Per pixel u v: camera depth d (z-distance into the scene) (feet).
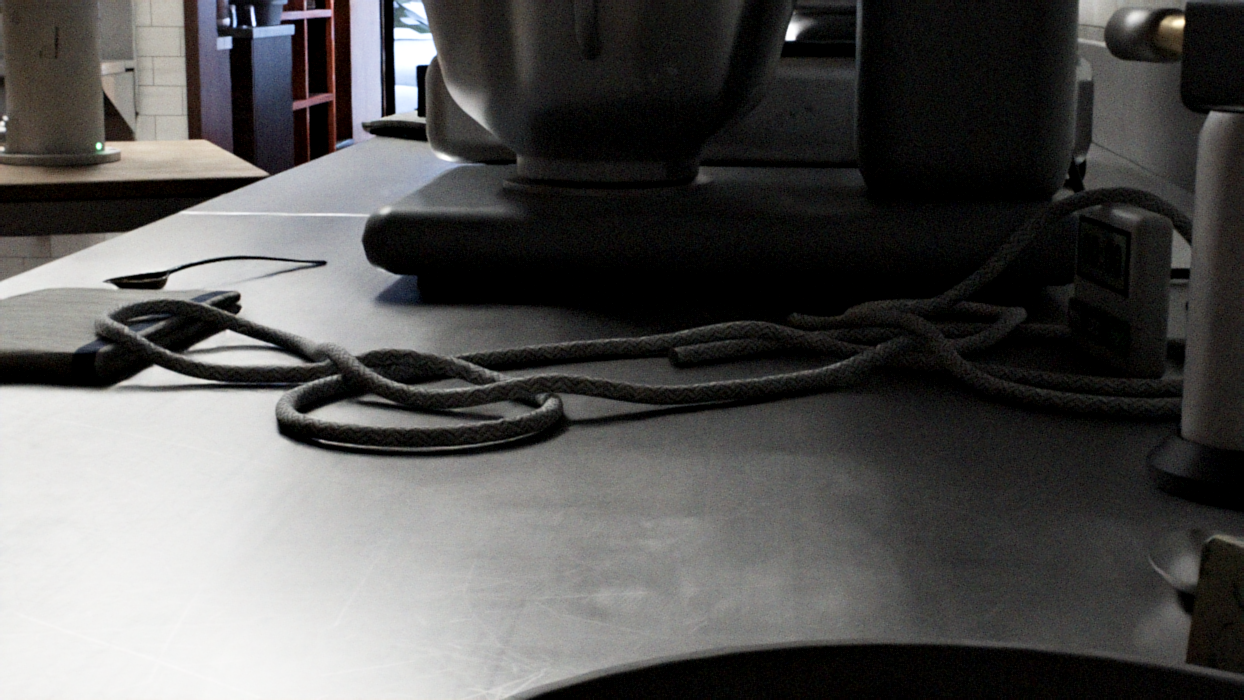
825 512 1.945
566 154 3.455
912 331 2.680
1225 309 1.979
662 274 3.248
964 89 3.359
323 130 31.749
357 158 5.789
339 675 1.483
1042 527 1.895
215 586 1.699
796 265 3.214
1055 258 3.174
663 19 3.260
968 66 3.352
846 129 4.701
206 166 6.323
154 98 17.246
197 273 3.508
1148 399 2.368
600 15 3.244
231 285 3.373
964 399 2.476
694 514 1.936
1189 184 4.957
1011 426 2.327
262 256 3.506
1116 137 6.016
